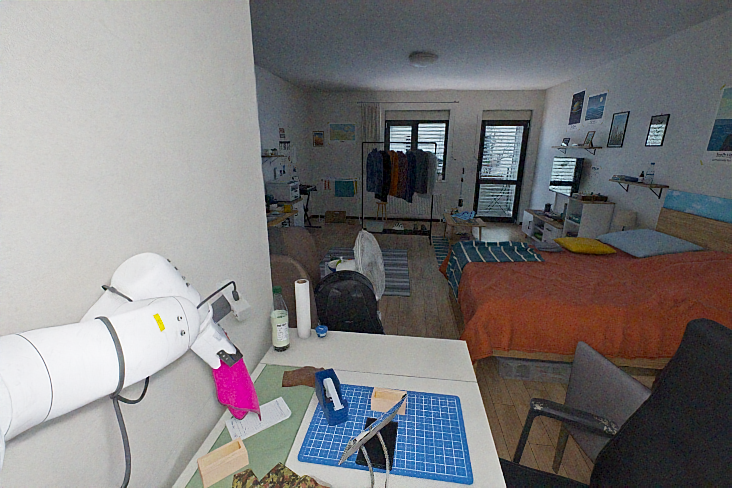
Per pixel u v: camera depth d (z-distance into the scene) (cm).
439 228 651.1
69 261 56.2
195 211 88.9
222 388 69.6
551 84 565.7
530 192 669.6
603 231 402.1
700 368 78.3
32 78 49.6
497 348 209.0
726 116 258.9
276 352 130.8
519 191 683.1
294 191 495.8
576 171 471.3
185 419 88.5
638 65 363.7
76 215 57.1
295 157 617.4
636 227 355.7
